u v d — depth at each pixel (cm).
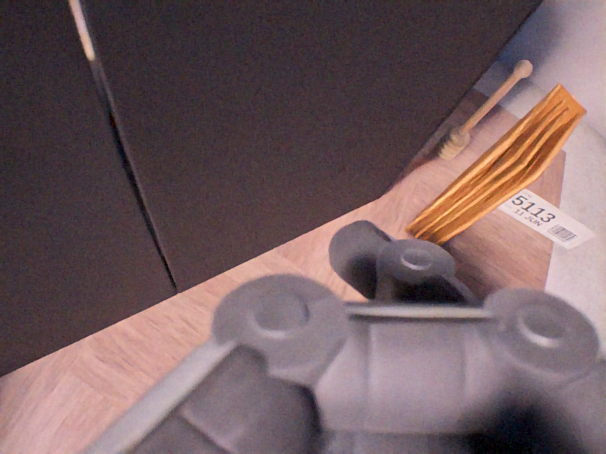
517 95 38.6
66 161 7.9
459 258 28.1
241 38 7.5
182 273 19.5
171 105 8.2
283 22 7.7
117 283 15.9
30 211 8.6
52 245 10.5
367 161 19.2
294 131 12.4
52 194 8.6
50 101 6.3
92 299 15.9
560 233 29.8
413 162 30.9
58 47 5.4
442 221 24.6
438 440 5.3
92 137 7.7
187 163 10.7
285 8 7.4
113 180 9.5
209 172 11.9
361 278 9.8
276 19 7.6
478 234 29.4
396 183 29.7
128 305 19.5
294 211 20.2
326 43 9.1
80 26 24.7
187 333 22.0
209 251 18.7
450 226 25.0
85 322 18.1
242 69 8.4
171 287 20.6
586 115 39.5
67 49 5.6
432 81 14.5
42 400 18.6
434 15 10.3
